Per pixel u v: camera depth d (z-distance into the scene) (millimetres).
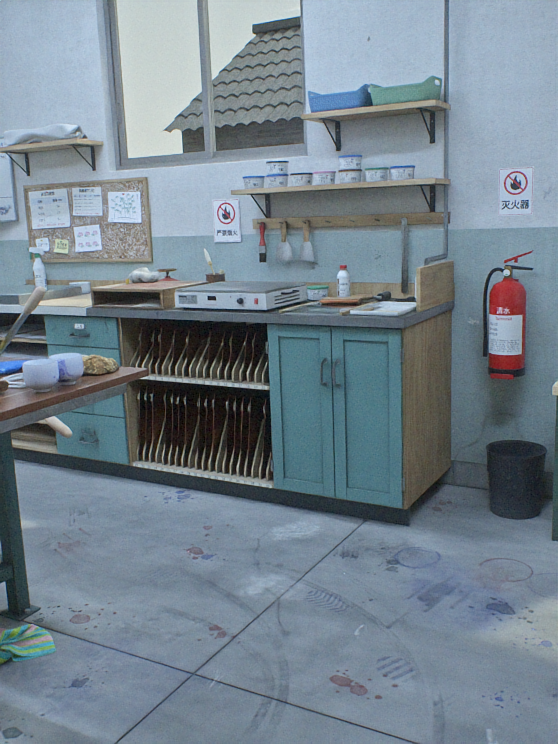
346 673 2133
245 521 3222
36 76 4296
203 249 3974
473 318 3356
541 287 3193
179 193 3980
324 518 3221
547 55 3015
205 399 3521
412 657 2197
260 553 2912
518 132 3121
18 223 4580
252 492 3456
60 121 4274
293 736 1885
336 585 2639
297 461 3236
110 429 3713
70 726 1954
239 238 3849
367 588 2609
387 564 2780
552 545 2883
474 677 2093
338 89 3456
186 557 2902
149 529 3178
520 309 3115
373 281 3550
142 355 3619
